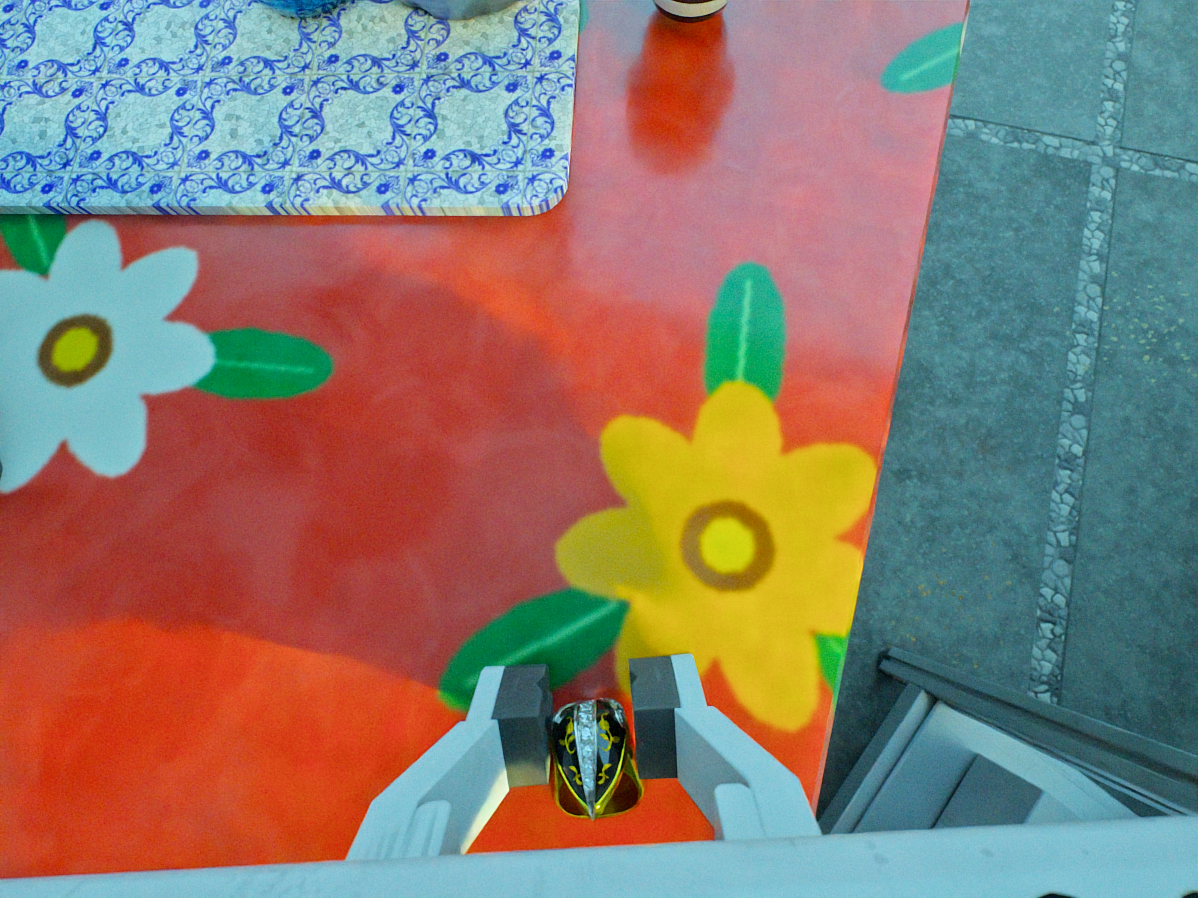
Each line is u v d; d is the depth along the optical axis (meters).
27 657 0.130
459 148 0.151
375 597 0.128
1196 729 0.747
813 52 0.156
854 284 0.139
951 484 0.843
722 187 0.148
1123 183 0.943
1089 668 0.772
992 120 0.987
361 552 0.131
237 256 0.152
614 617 0.124
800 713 0.117
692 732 0.091
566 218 0.149
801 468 0.129
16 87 0.166
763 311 0.139
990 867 0.058
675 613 0.123
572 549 0.128
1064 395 0.866
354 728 0.122
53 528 0.137
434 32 0.161
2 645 0.131
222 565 0.132
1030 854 0.059
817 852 0.061
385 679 0.124
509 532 0.130
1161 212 0.926
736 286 0.141
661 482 0.130
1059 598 0.798
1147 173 0.944
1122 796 0.734
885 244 0.141
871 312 0.137
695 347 0.138
